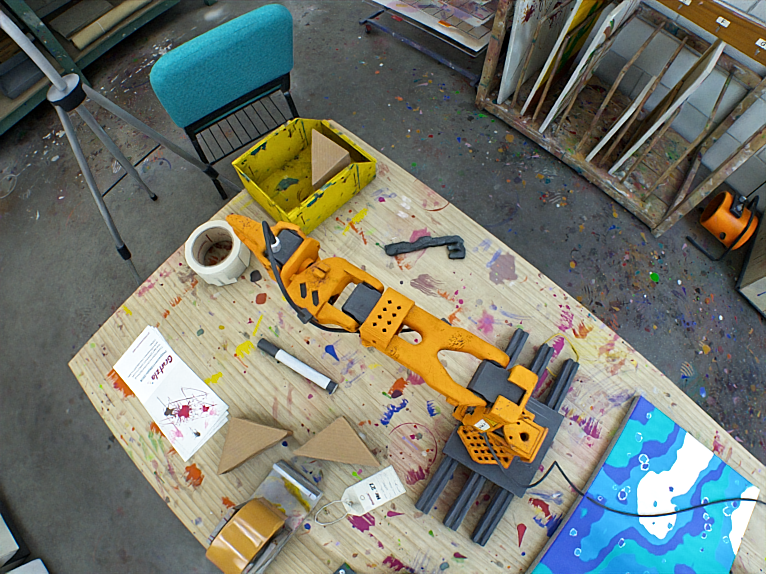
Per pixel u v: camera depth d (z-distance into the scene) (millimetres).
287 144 720
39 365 1469
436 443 583
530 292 669
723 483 526
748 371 1463
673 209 1543
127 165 1116
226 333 642
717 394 1433
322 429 590
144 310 655
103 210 1059
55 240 1693
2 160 1901
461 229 710
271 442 549
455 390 348
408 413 599
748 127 1525
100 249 1672
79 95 816
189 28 2251
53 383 1444
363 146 776
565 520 528
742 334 1526
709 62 1090
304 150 768
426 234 707
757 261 1497
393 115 1928
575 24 1349
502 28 1478
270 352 616
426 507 530
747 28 842
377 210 724
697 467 538
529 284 674
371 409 601
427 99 1970
